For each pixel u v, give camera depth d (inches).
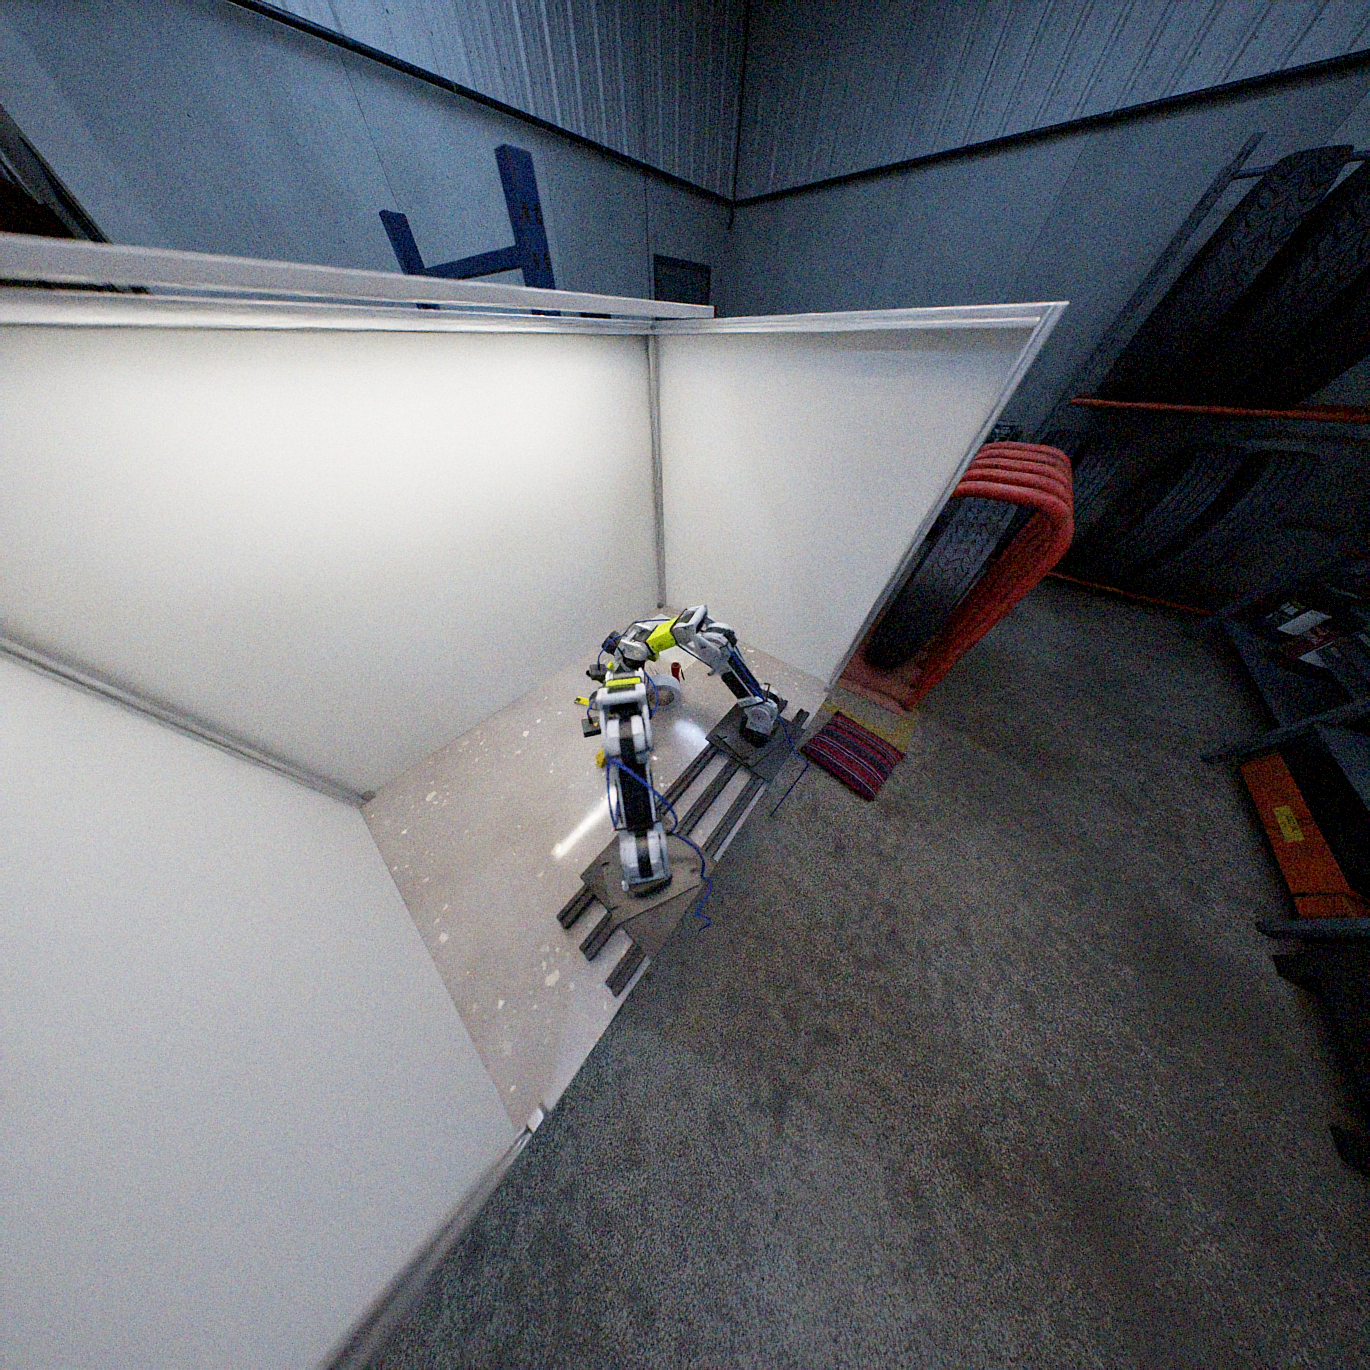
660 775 31.02
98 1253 6.55
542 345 23.06
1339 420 72.00
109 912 10.45
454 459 22.42
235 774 19.62
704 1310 29.66
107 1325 6.14
